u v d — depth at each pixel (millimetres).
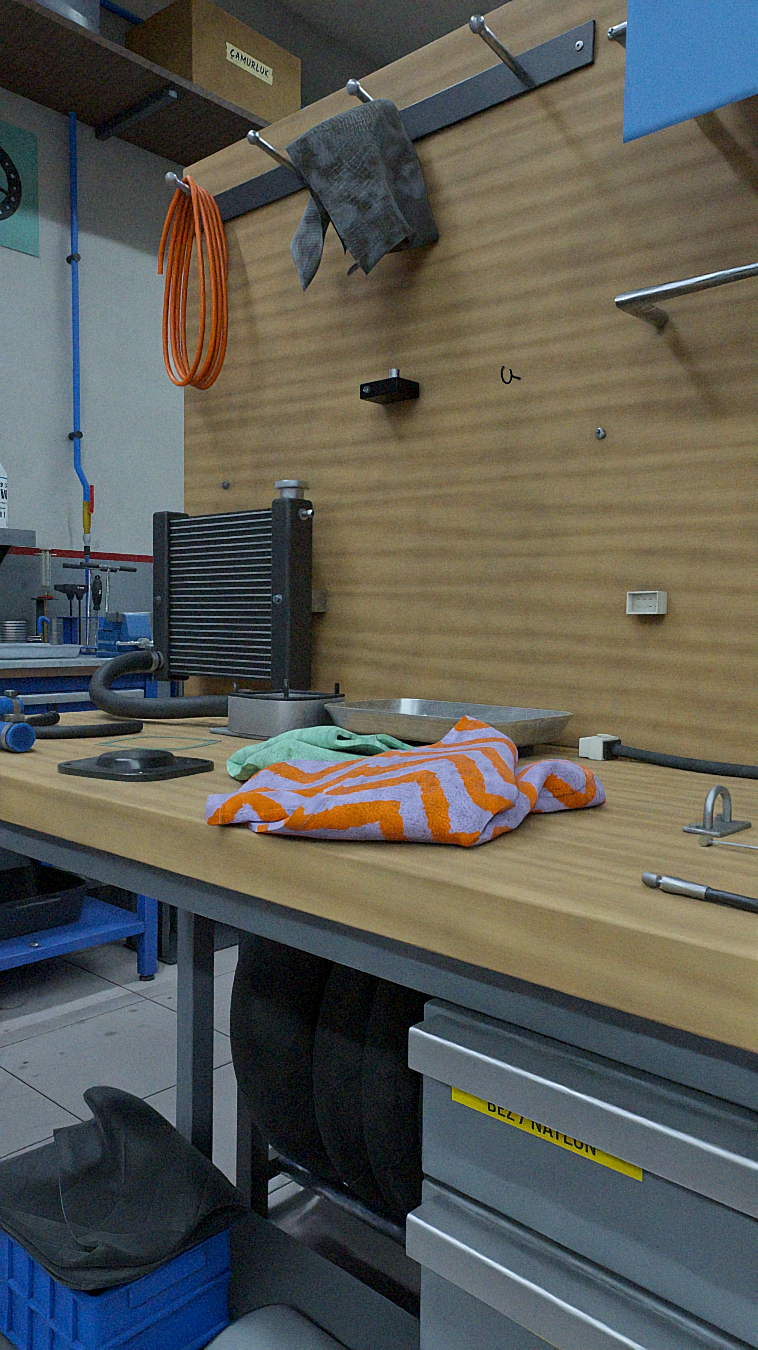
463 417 1110
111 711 1231
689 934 417
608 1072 473
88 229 3210
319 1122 1442
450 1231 516
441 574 1138
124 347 3322
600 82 985
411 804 563
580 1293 472
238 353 1374
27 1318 1124
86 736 1062
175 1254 1101
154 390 3414
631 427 970
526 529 1057
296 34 3818
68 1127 1326
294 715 1039
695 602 931
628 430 973
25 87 2983
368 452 1211
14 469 3058
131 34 3203
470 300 1099
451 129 1111
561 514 1027
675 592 944
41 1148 1287
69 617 2925
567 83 1010
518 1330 514
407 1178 1350
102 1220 1178
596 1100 450
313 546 1283
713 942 407
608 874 513
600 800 692
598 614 1001
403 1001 1339
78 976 2788
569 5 1006
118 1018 2500
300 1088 1482
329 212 1090
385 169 1100
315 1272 1288
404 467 1172
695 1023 410
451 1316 544
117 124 3129
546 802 664
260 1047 1478
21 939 2580
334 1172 1572
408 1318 1208
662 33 766
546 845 577
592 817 662
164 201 3415
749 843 591
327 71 3942
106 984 2728
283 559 1213
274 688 1233
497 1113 518
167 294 1400
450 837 561
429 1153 552
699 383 923
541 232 1035
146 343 3383
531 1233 511
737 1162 405
